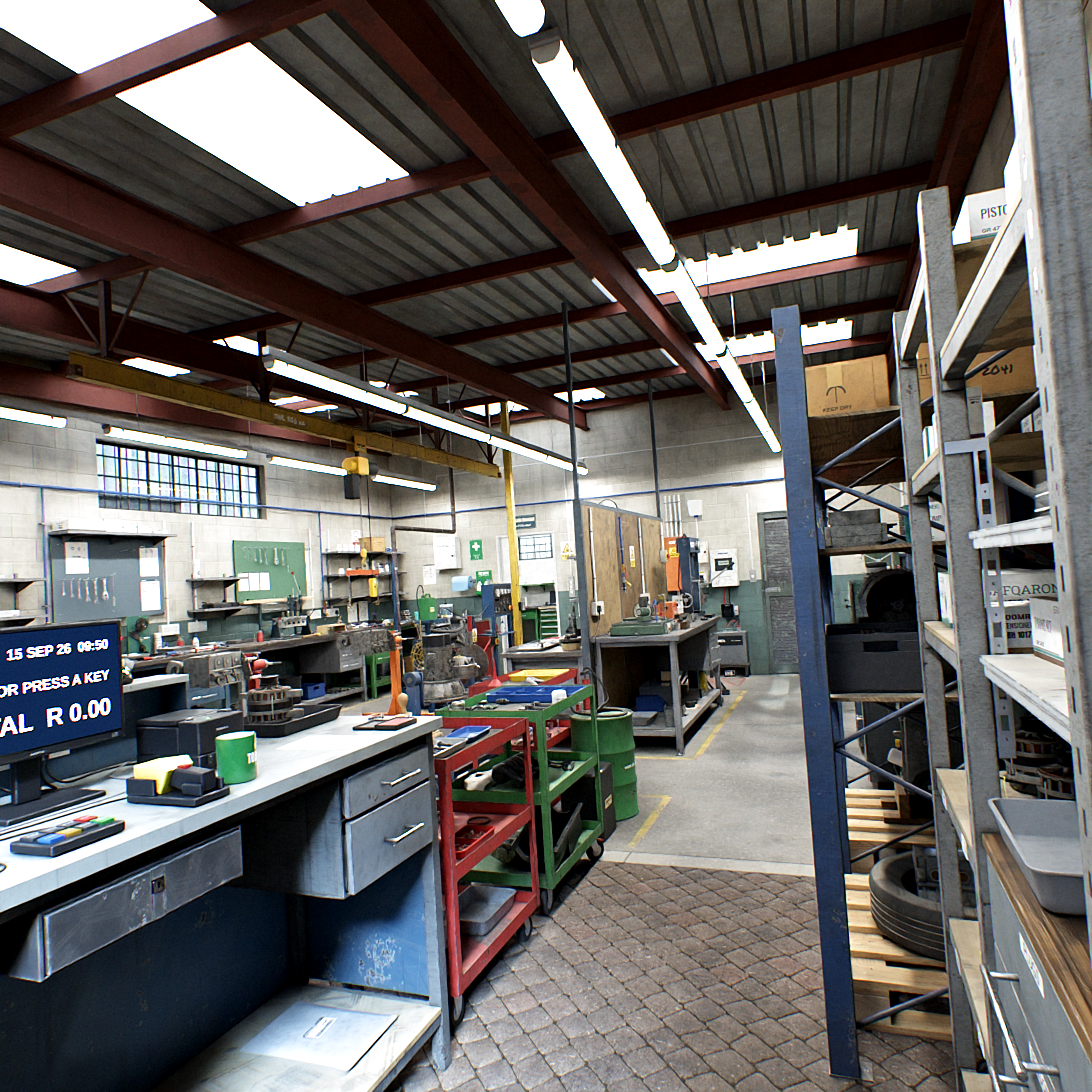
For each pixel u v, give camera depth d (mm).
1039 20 619
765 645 9586
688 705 6621
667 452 10069
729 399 9787
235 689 8380
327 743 1949
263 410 5951
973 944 1715
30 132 3285
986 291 875
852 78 3362
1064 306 610
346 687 9559
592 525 6215
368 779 1903
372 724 2169
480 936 2698
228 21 2666
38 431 6513
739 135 3786
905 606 3416
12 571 6223
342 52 2931
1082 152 607
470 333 6641
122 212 3691
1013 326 1101
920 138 3939
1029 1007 965
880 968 2296
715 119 3605
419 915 2253
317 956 2381
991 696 1236
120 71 2850
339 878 1821
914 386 1895
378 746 1933
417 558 11405
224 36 2671
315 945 2384
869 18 2973
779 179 4341
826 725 2061
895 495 9074
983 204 1327
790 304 6626
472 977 2405
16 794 1479
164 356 5676
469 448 11117
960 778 1768
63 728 1545
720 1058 2149
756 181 4270
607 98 3368
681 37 2999
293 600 8980
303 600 9545
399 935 2276
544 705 3386
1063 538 619
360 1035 2024
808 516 2085
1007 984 1112
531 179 3533
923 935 2323
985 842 1196
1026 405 1240
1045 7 617
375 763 2094
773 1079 2047
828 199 4381
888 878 2540
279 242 4575
